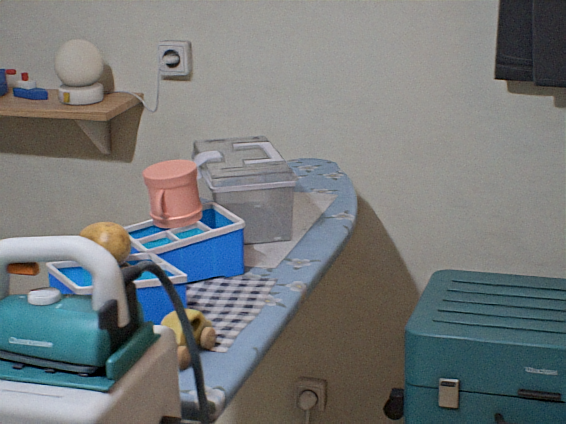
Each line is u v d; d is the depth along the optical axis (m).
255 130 2.784
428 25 2.593
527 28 2.466
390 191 2.738
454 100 2.629
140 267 1.428
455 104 2.631
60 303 1.394
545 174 2.623
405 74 2.641
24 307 1.392
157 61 2.758
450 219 2.718
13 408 1.317
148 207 2.928
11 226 3.058
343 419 2.961
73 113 2.667
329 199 2.436
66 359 1.358
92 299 1.404
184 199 2.015
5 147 2.989
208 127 2.816
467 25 2.569
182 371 1.693
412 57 2.625
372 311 2.846
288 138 2.767
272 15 2.685
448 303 2.433
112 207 2.957
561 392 2.251
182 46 2.728
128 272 1.404
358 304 2.851
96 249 1.360
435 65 2.616
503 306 2.412
